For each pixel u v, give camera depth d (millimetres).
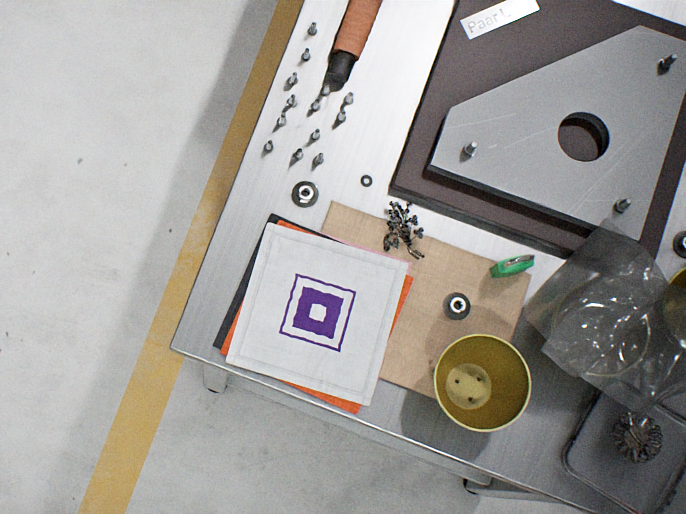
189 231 2282
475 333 1333
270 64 2353
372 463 2186
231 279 1353
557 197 1329
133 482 2181
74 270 2268
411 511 2167
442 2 1423
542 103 1352
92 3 2384
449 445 1311
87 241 2280
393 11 1421
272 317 1337
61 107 2338
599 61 1363
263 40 2364
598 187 1331
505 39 1393
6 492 2180
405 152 1365
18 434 2202
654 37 1368
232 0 2383
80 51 2363
